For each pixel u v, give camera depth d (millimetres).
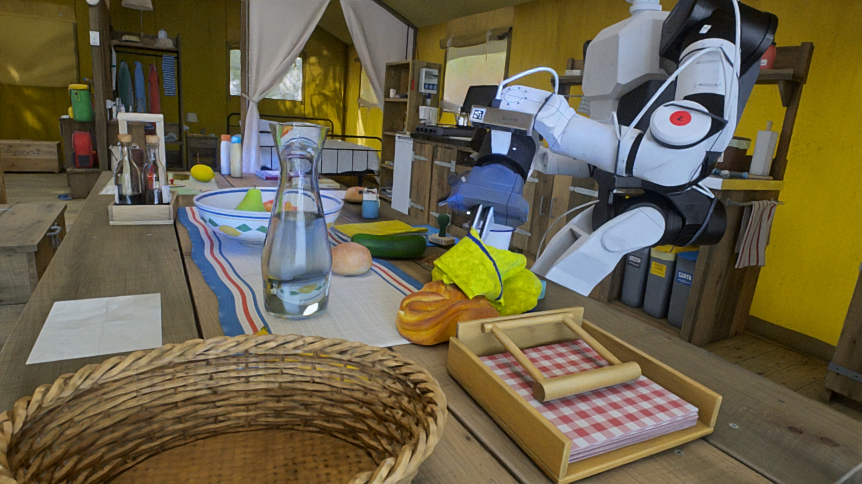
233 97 7285
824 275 2442
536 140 848
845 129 2327
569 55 3862
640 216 1033
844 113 2327
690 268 2477
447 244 1061
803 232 2514
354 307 702
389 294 764
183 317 623
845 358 1975
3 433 273
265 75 5236
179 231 1025
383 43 5775
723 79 706
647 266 2736
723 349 2509
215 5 6859
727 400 530
